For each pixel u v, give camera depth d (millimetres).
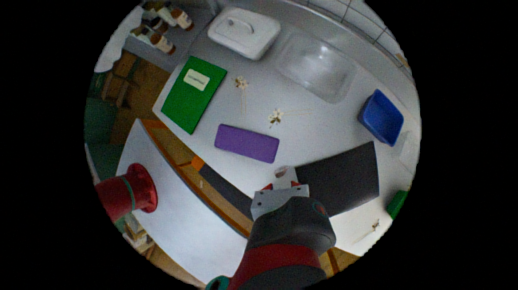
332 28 270
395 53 198
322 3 237
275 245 100
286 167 325
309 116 338
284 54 358
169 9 422
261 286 56
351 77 319
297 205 128
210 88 378
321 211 122
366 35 233
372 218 277
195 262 365
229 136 339
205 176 1037
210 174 1030
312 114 337
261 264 81
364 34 235
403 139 273
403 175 263
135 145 434
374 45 239
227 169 371
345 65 323
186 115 388
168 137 1419
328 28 279
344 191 299
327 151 325
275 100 357
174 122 396
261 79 367
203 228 363
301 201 134
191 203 373
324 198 308
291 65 353
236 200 980
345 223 297
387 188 276
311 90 340
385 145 289
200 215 366
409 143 265
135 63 1578
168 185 393
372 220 276
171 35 551
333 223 305
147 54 376
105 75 1223
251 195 355
